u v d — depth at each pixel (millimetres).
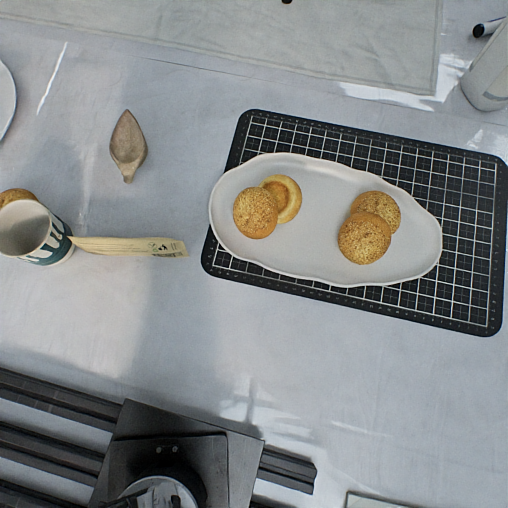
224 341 534
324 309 546
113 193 597
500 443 497
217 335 537
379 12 693
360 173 576
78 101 644
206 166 610
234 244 560
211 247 569
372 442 498
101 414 485
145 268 564
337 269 551
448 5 699
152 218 586
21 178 605
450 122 629
